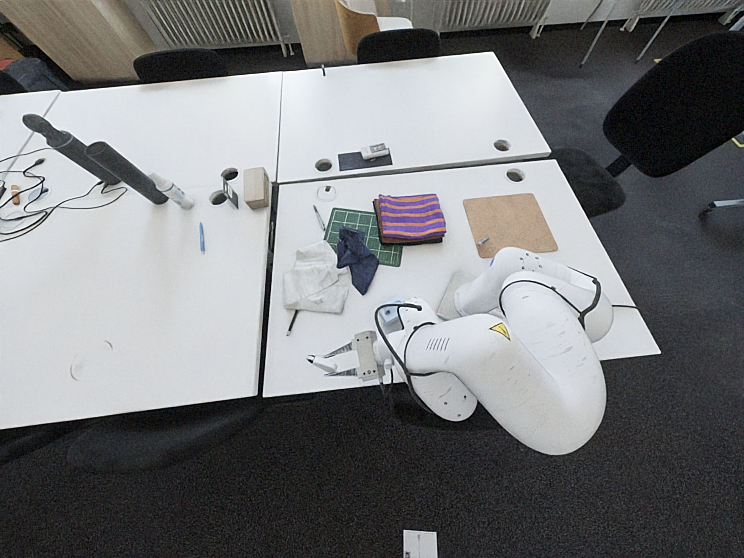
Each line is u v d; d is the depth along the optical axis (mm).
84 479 1181
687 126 966
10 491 1168
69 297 773
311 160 1017
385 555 1051
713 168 1886
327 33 2272
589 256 820
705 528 1064
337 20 2193
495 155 1006
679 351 1357
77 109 1187
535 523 1082
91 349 706
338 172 987
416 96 1174
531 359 250
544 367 286
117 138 1095
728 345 1365
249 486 1157
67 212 911
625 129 1148
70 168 1025
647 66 2438
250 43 2616
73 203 928
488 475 1154
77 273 807
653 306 1462
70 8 1981
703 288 1501
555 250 827
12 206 949
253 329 719
